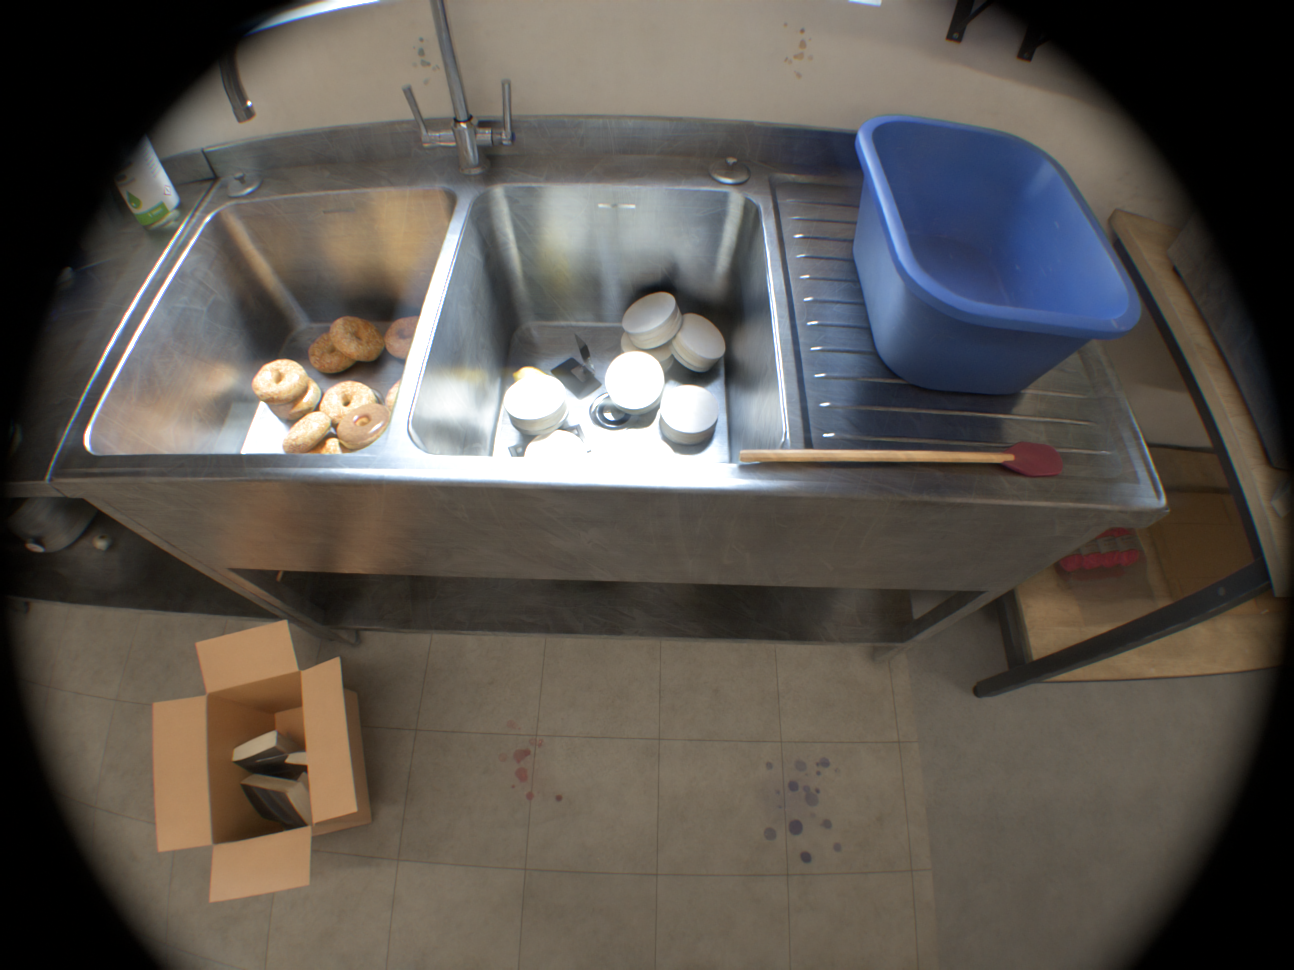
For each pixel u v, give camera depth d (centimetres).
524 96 79.3
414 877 121.2
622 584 130.5
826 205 83.4
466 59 73.8
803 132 82.1
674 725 136.8
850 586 88.1
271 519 70.8
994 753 134.6
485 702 138.2
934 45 68.9
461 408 80.9
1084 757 133.9
